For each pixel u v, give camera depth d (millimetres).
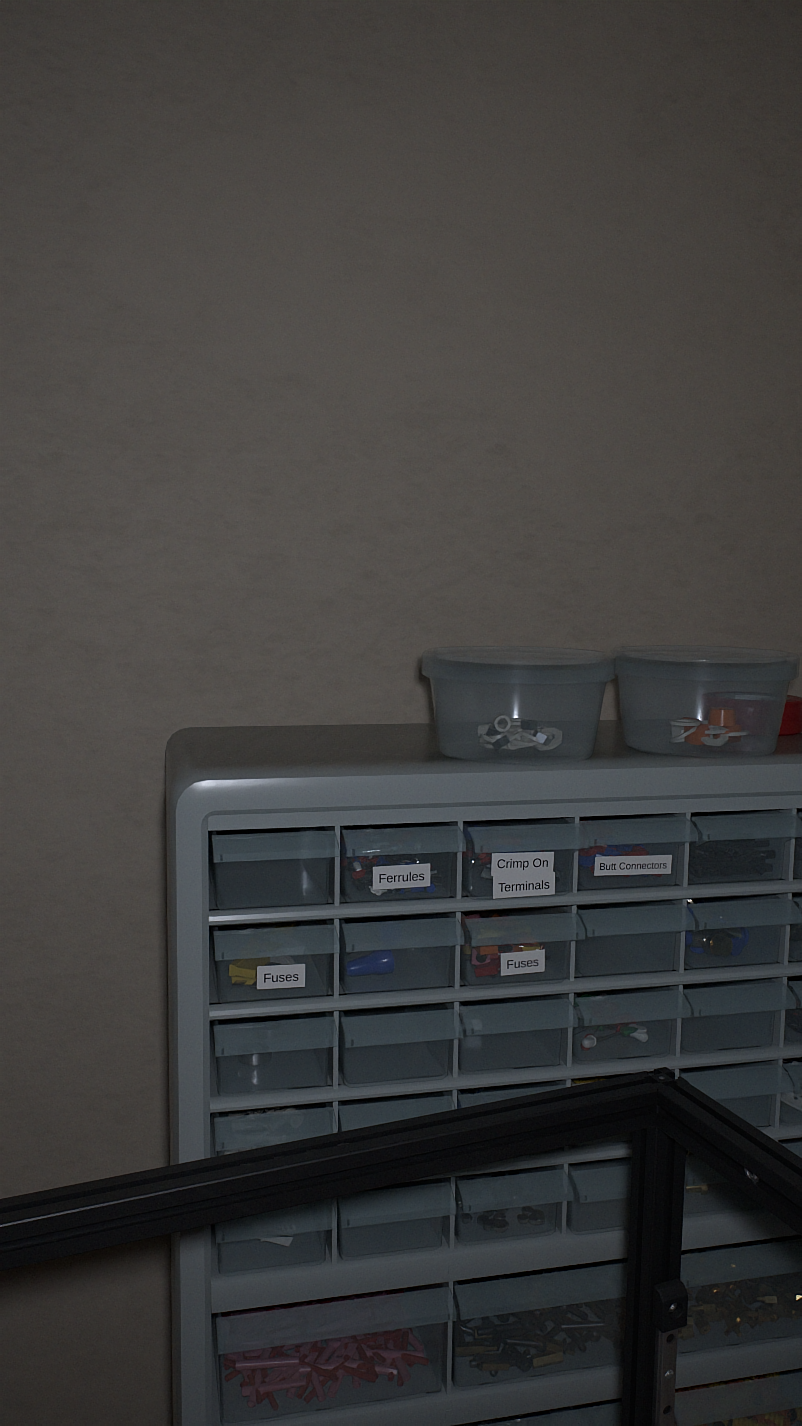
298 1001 499
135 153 592
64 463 602
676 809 530
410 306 637
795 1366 581
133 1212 346
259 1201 362
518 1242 538
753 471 702
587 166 653
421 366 643
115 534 612
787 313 695
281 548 635
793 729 632
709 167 672
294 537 636
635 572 690
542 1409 550
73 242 590
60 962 632
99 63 583
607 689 695
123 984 642
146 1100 653
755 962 558
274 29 602
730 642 712
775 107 677
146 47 588
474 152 636
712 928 529
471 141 635
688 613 702
